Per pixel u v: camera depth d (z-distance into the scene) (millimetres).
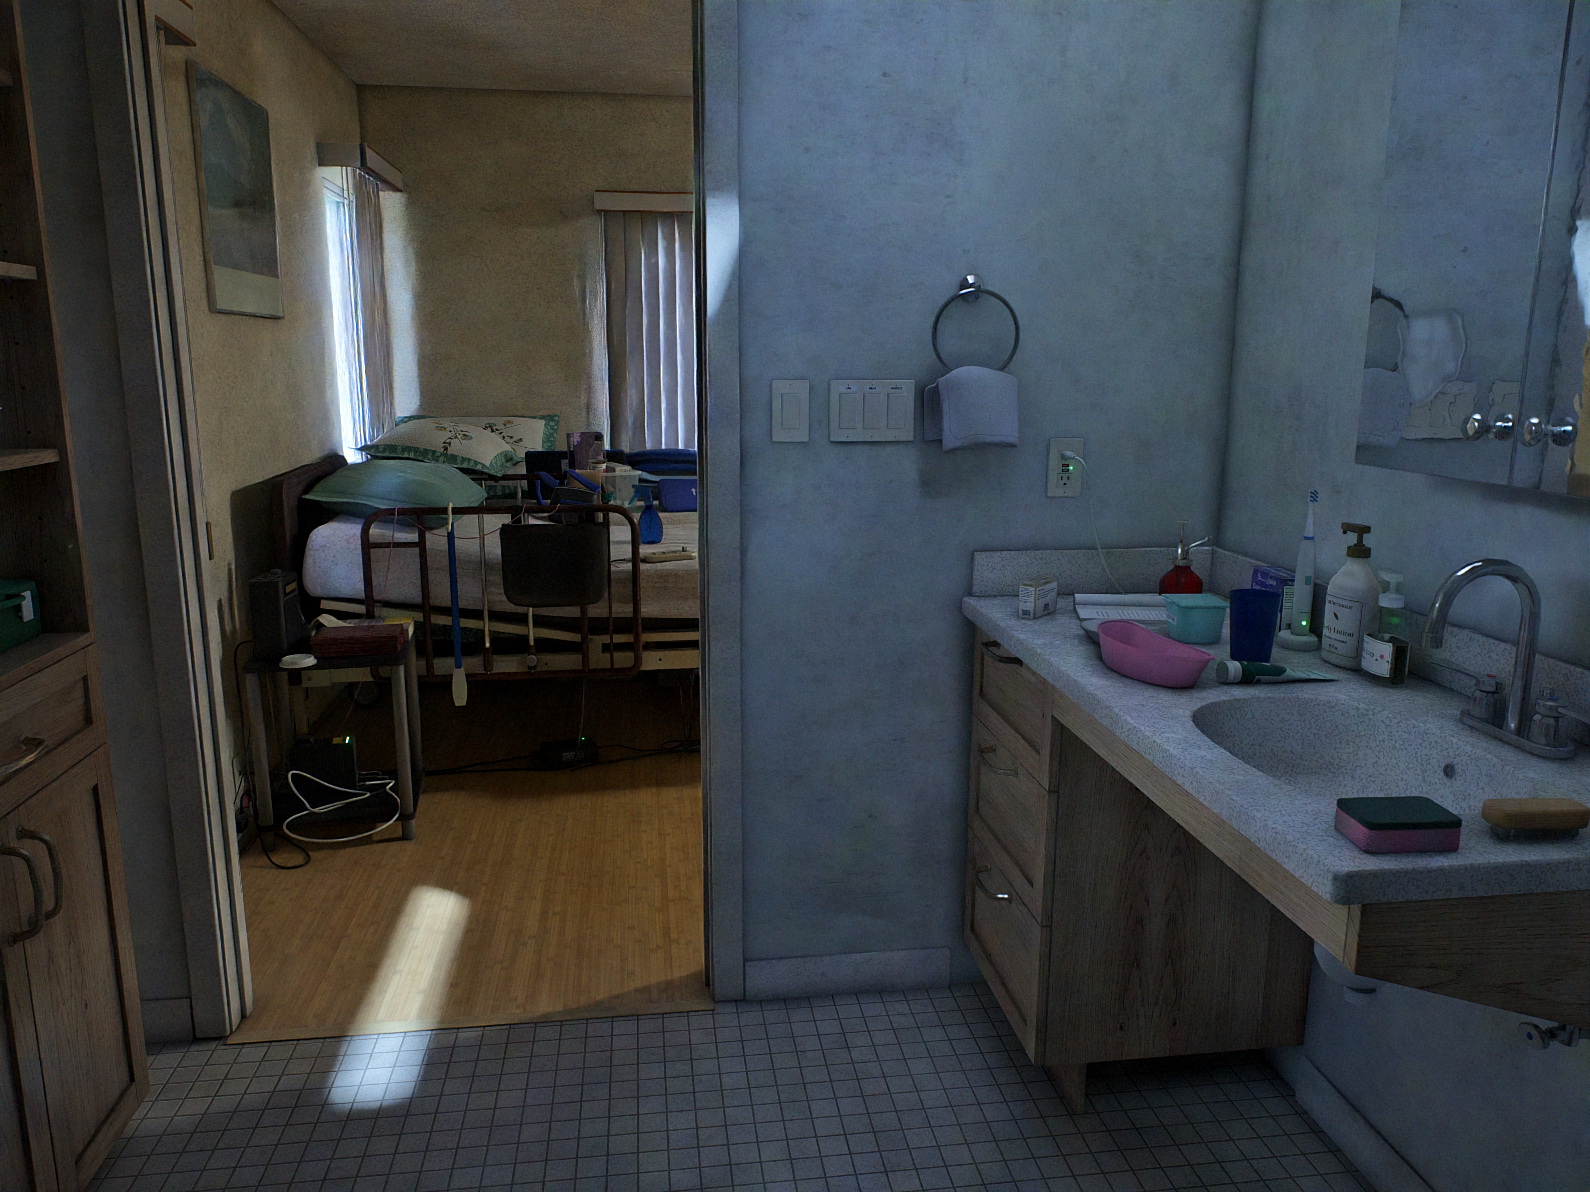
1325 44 1940
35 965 1601
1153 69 2136
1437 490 1694
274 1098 2070
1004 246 2163
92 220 1945
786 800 2326
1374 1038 1871
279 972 2492
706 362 2131
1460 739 1435
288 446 3899
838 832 2356
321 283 4358
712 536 2182
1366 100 1836
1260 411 2169
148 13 1948
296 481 3480
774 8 2025
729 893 2333
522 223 5207
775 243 2105
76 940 1734
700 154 2079
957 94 2097
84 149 1922
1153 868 1959
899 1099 2076
